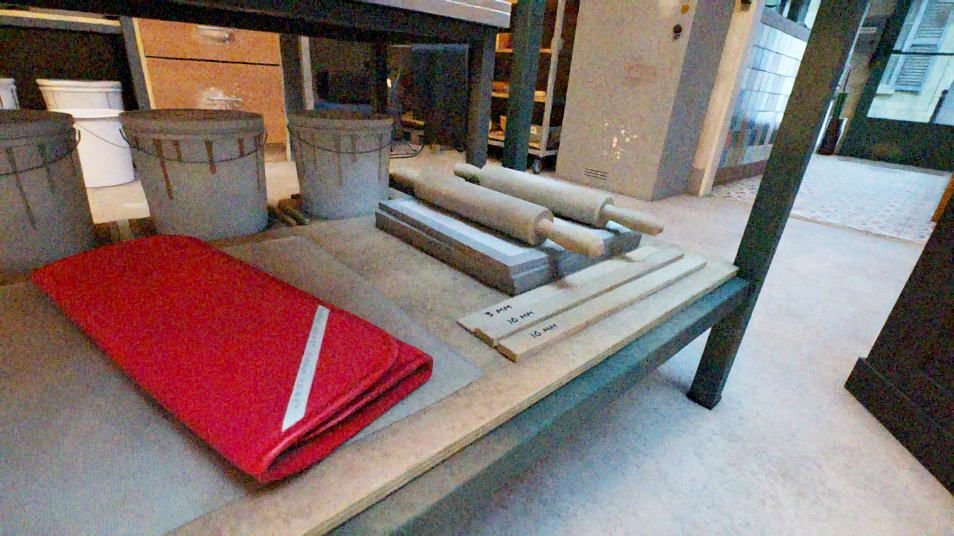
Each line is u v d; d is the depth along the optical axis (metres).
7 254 0.744
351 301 0.458
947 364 0.621
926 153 4.098
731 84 2.005
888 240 1.731
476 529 0.497
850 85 4.435
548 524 0.508
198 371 0.290
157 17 0.961
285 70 2.695
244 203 0.981
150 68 1.780
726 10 1.890
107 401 0.302
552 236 0.513
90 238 0.870
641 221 0.576
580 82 2.176
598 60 2.078
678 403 0.724
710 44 1.900
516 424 0.332
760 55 2.296
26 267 0.768
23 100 1.995
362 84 2.552
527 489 0.551
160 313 0.354
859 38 4.225
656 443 0.638
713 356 0.691
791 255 1.469
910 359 0.672
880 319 1.067
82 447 0.265
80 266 0.428
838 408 0.739
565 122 2.296
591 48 2.091
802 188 2.652
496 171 0.746
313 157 1.101
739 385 0.781
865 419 0.717
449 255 0.563
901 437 0.669
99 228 0.996
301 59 2.125
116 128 1.624
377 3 0.778
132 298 0.375
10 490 0.235
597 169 2.215
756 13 1.897
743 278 0.632
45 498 0.233
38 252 0.774
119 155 1.659
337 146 1.082
